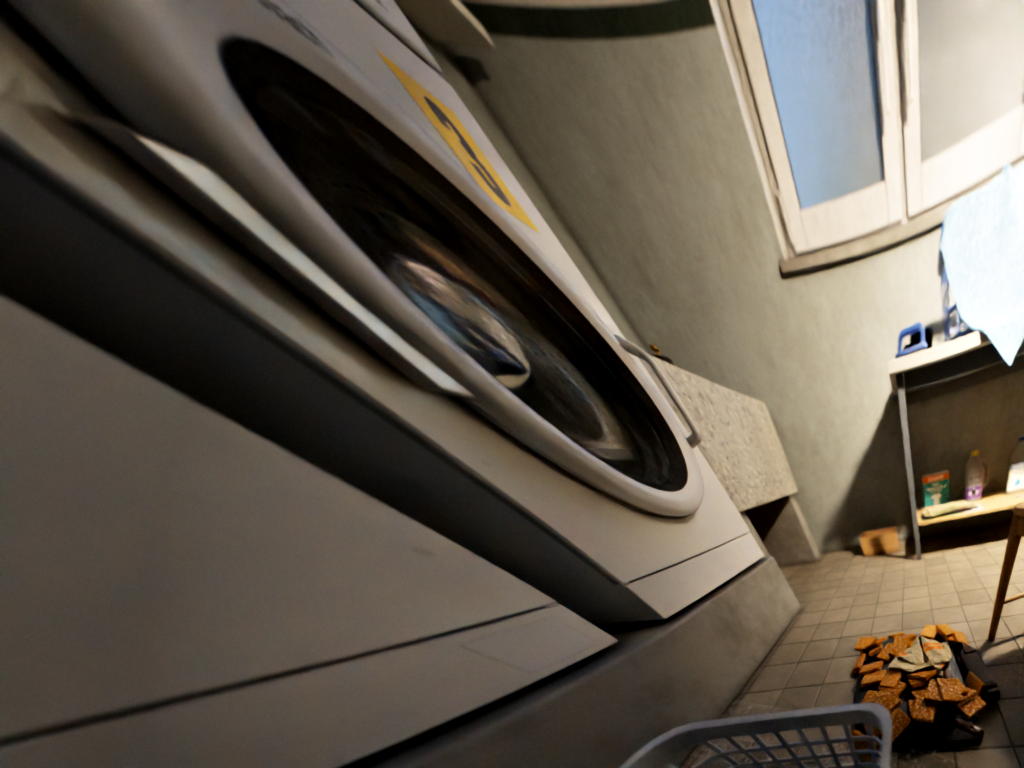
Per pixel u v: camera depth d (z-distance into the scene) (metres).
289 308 0.476
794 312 1.495
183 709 0.396
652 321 1.556
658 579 0.722
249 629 0.415
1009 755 0.587
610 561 0.640
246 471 0.435
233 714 0.407
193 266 0.449
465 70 1.347
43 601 0.376
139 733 0.387
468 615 0.503
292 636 0.426
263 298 0.467
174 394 0.428
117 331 0.485
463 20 1.248
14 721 0.366
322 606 0.439
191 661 0.399
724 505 0.987
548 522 0.578
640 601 0.682
